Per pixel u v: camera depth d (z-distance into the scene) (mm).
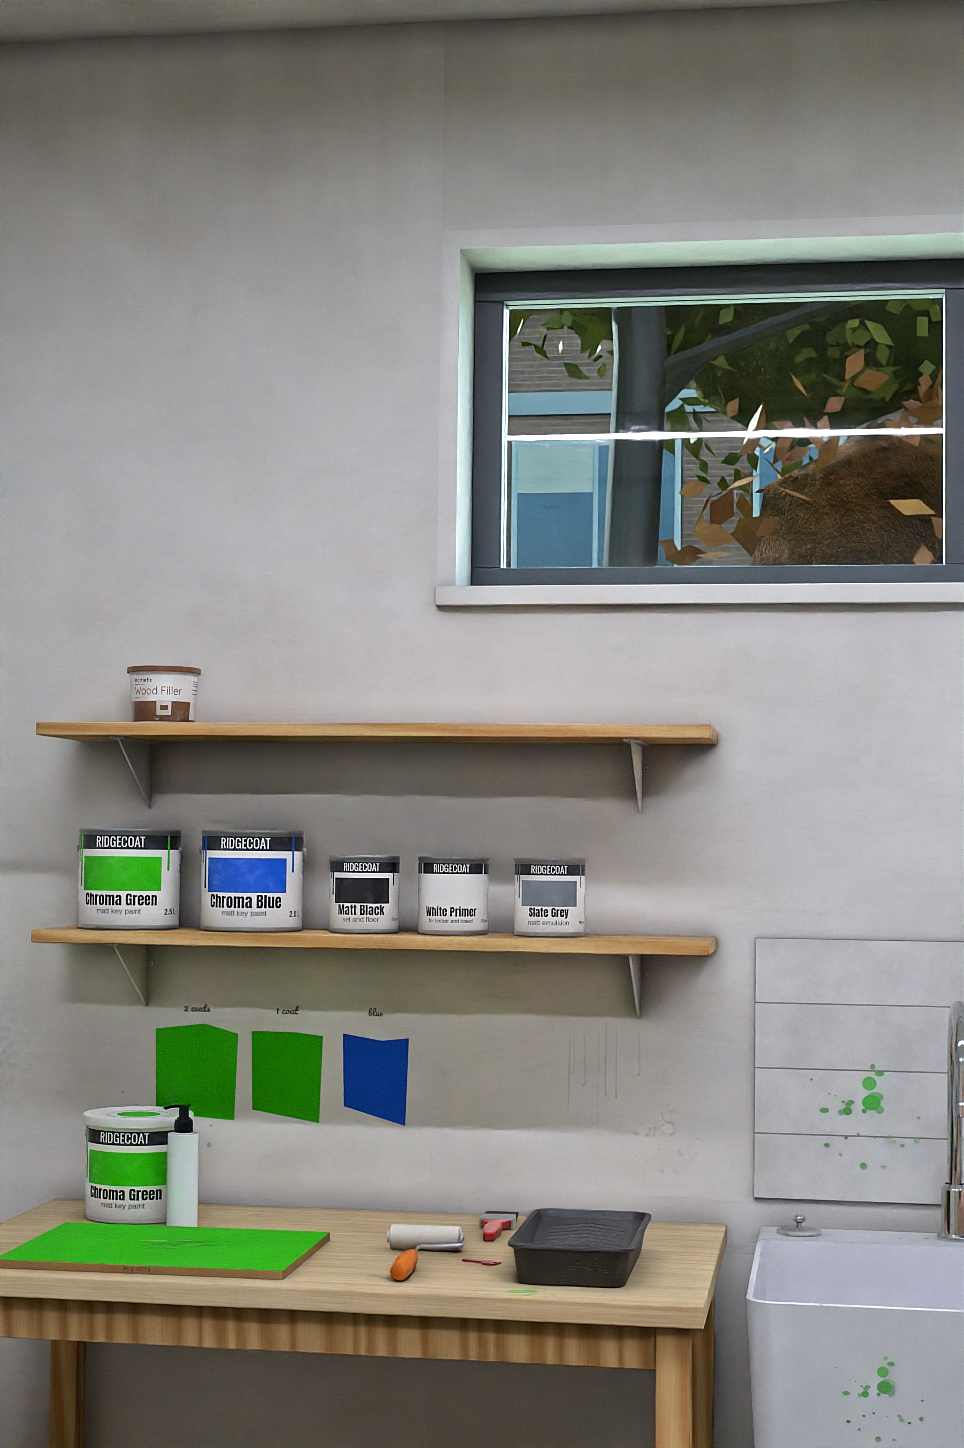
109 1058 3589
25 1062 3611
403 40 3605
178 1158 3276
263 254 3622
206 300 3634
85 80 3689
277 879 3399
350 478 3578
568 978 3476
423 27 3600
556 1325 2848
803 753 3437
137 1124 3332
